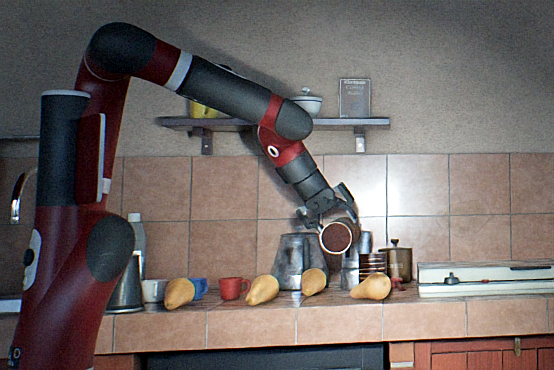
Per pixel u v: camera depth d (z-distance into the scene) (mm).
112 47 1590
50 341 1405
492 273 2112
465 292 2021
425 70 2617
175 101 2484
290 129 1808
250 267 2446
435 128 2597
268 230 2468
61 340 1412
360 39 2597
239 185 2472
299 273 2267
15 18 2443
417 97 2601
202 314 1821
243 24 2546
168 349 1801
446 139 2598
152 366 1860
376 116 2573
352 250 2262
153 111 2470
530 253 2583
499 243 2572
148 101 2471
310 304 1912
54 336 1408
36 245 1445
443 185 2569
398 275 2390
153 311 1836
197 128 2349
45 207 1457
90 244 1477
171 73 1650
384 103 2582
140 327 1798
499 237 2574
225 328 1825
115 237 1505
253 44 2543
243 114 1745
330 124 2381
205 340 1816
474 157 2595
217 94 1702
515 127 2638
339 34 2589
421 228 2540
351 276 2250
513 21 2684
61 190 1467
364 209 2521
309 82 2554
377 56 2598
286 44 2558
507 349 1971
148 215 2420
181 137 2473
